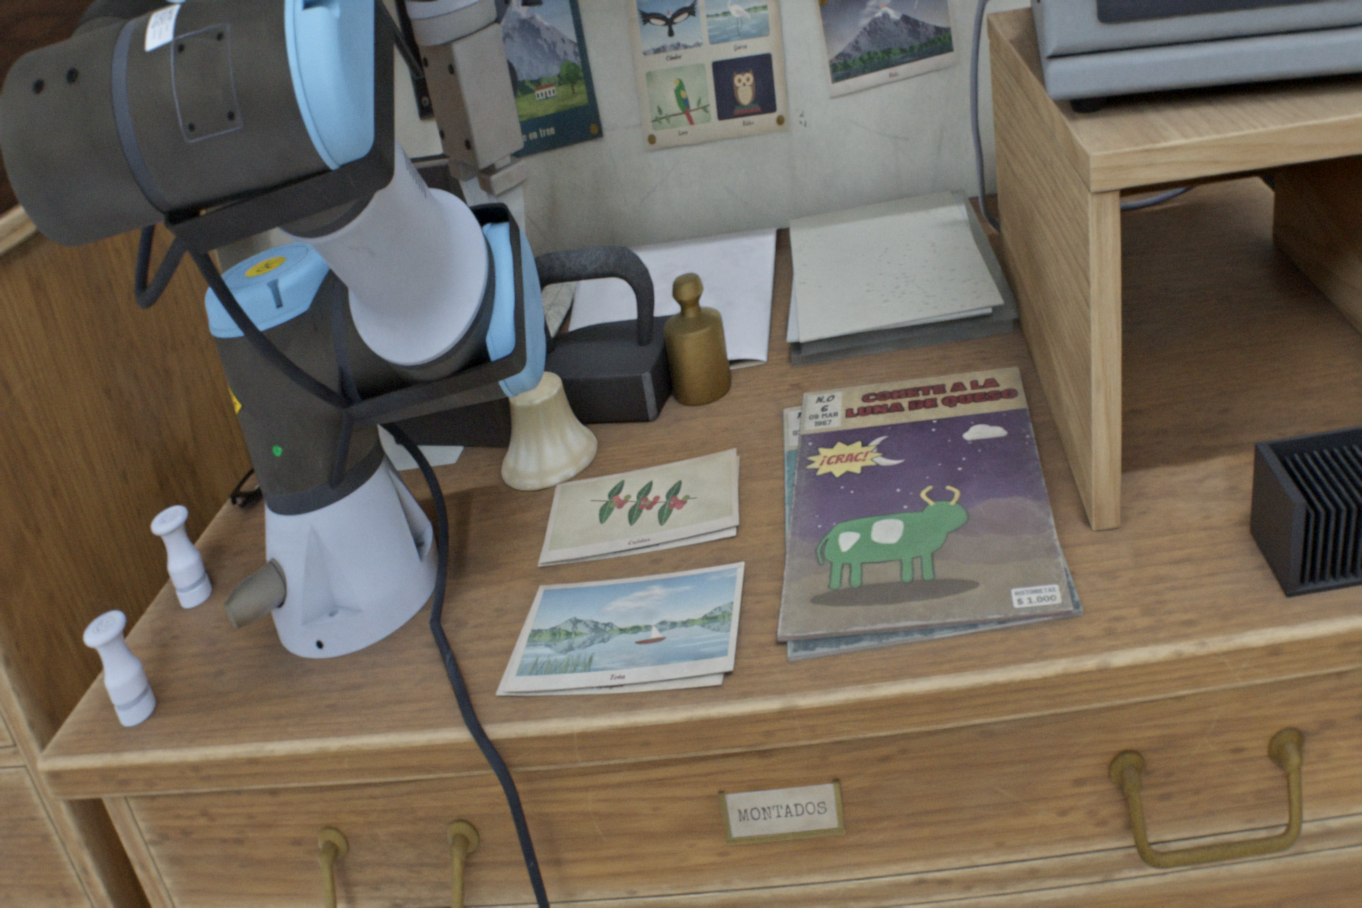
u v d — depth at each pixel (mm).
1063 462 721
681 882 682
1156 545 630
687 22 1122
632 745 615
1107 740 610
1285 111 561
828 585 657
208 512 1026
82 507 847
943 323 926
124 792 678
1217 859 587
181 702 703
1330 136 543
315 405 666
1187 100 605
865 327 897
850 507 719
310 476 684
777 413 857
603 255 886
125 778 672
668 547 736
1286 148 548
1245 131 548
